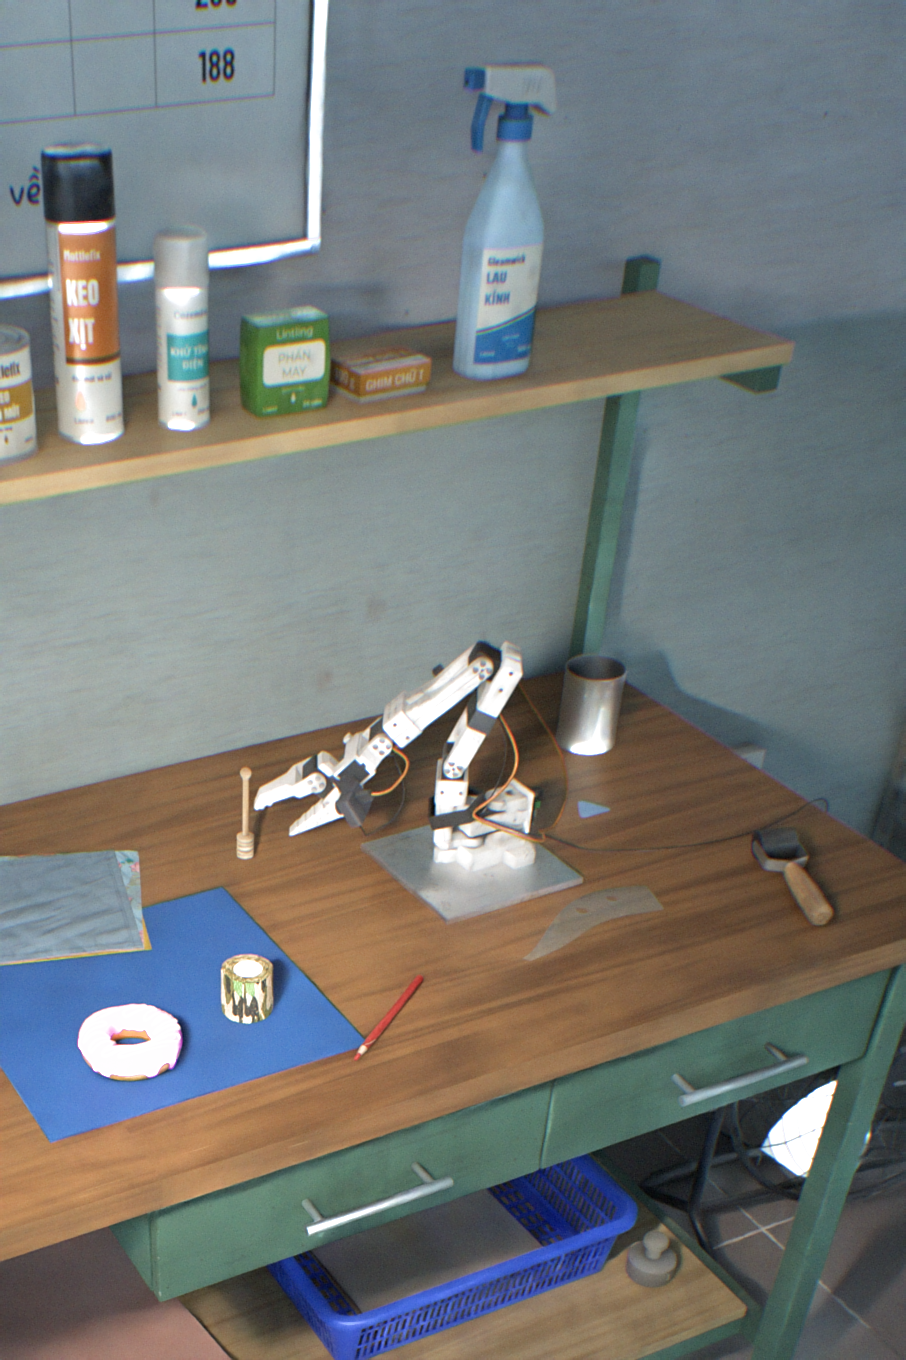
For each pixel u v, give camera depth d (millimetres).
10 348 1508
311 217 1798
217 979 1785
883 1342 2568
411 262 1893
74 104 1637
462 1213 2508
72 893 1912
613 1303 2384
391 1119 1646
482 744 2172
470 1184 1813
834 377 2249
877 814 2850
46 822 2036
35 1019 1736
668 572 2329
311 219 1799
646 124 1914
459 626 2230
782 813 2037
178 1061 1682
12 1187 1550
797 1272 2249
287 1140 1598
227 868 1955
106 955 1820
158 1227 1638
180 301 1560
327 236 1833
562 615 2294
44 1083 1658
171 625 2041
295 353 1628
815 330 2189
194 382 1610
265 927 1864
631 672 2412
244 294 1832
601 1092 1815
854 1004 1922
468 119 1822
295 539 2043
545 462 2132
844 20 1942
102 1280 2310
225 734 2172
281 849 1985
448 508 2111
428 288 1920
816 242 2108
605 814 2039
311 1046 1698
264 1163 1604
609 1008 1747
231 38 1663
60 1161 1576
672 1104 1886
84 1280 2311
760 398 2217
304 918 1876
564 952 1823
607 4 1811
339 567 2094
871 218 2122
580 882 1920
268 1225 1708
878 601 2541
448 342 1838
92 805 2065
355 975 1794
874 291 2192
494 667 1774
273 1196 1684
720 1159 2845
